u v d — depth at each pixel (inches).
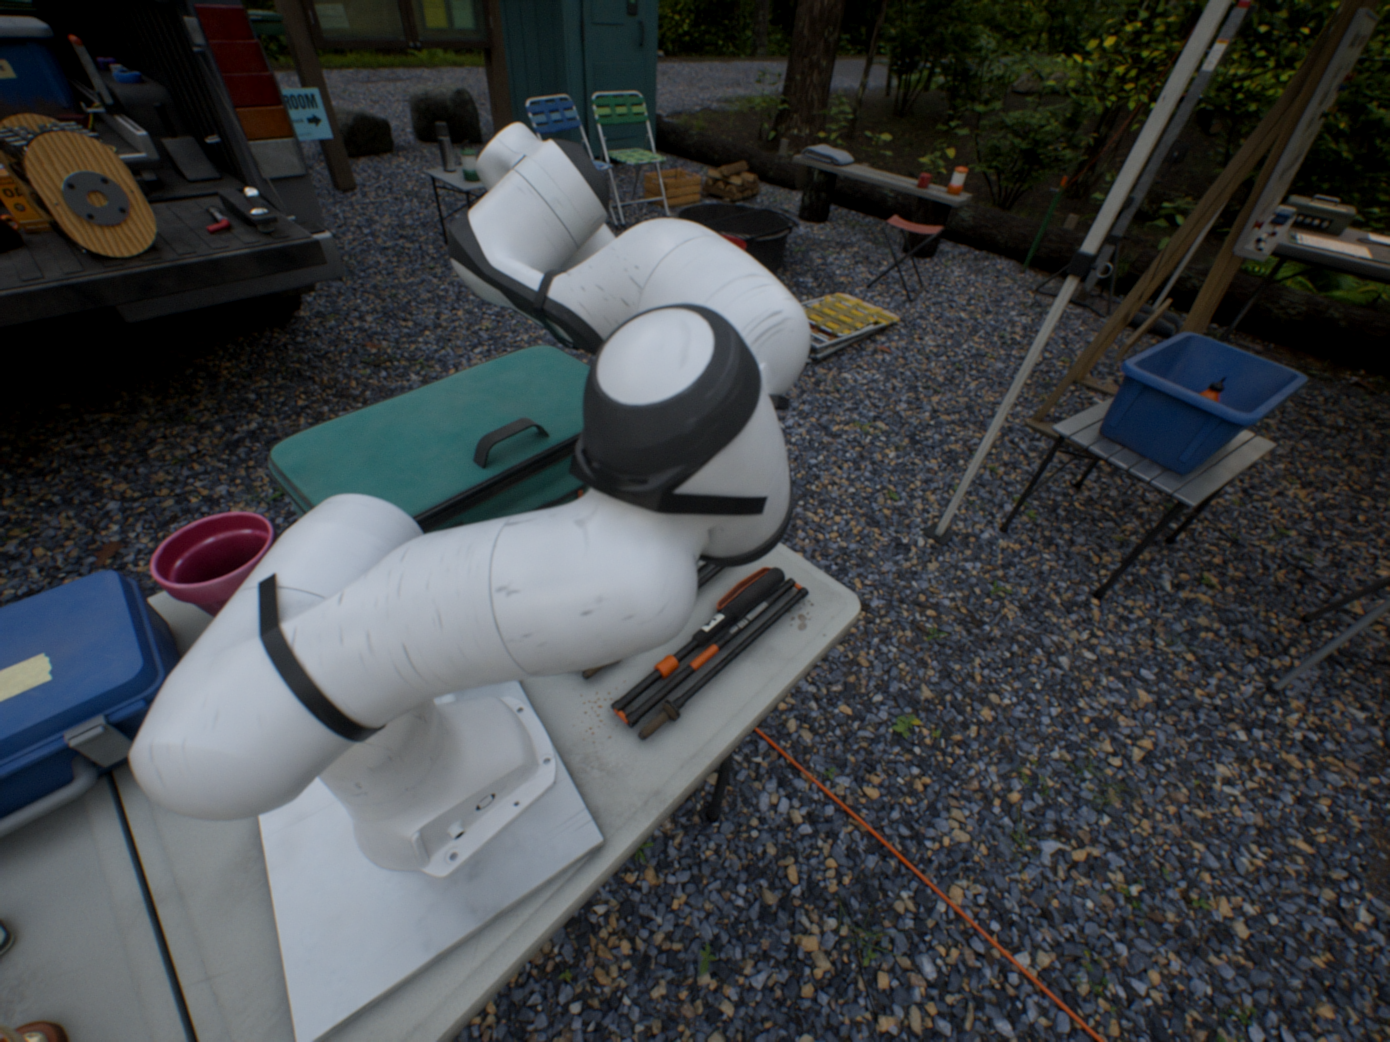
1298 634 76.19
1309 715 66.84
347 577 16.35
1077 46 452.73
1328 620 78.56
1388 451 111.96
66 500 78.07
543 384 37.29
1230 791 59.62
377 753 18.91
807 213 194.13
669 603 13.04
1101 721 64.41
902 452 100.03
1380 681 71.30
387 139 220.94
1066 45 468.10
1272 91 177.82
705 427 11.72
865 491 91.99
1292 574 84.62
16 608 26.71
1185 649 72.76
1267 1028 45.88
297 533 16.97
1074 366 100.63
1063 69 380.89
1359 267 102.82
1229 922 51.07
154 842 24.60
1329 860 55.55
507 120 208.93
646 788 27.65
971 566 81.15
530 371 38.51
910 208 192.59
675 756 28.88
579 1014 43.66
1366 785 61.28
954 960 47.53
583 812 26.06
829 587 37.83
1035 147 202.04
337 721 13.87
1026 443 105.02
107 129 82.53
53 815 25.07
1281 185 83.00
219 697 13.13
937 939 48.53
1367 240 113.78
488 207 22.13
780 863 52.03
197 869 24.00
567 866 24.52
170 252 61.83
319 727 13.79
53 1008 20.64
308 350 111.66
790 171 219.65
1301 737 64.93
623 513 13.11
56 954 21.72
